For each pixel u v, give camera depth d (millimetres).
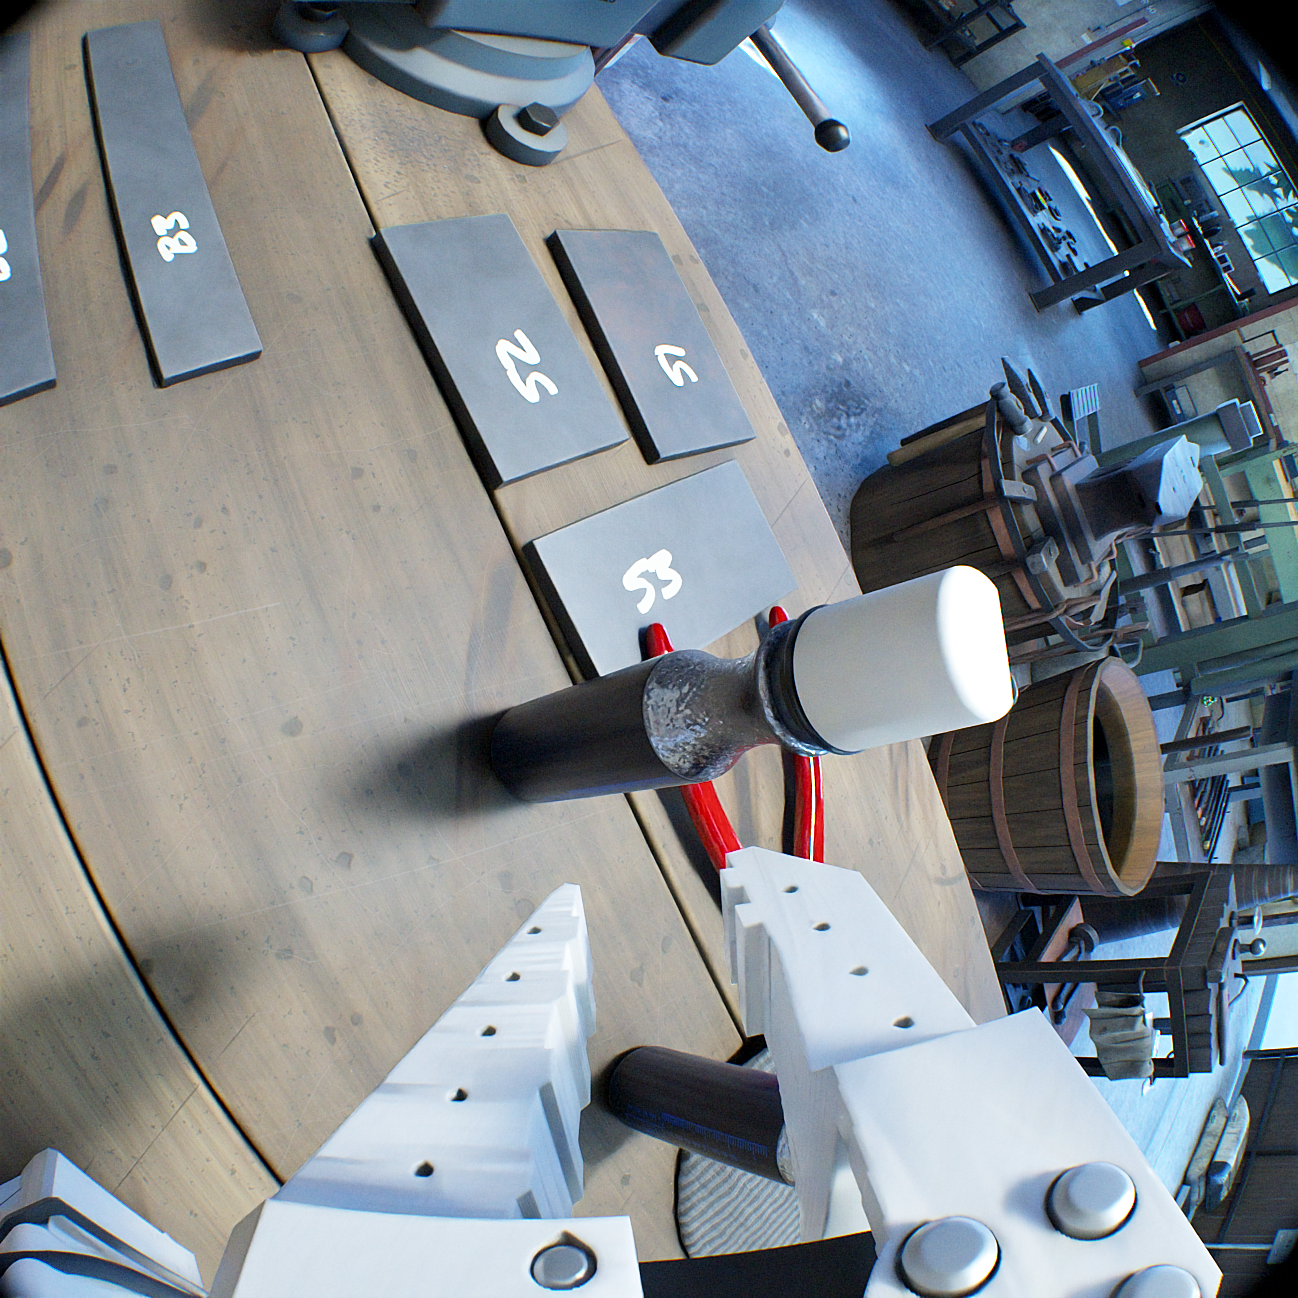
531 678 261
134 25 196
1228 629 2001
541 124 294
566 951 89
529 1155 57
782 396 1809
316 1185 52
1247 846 3924
